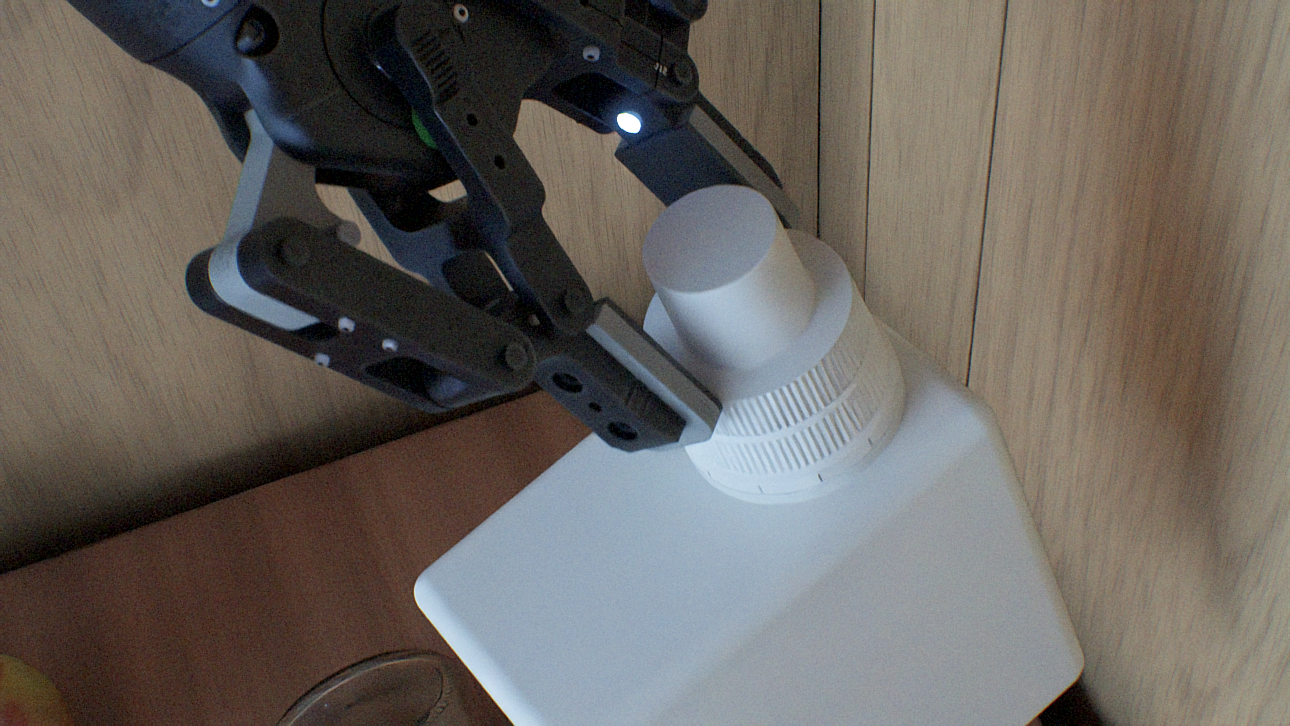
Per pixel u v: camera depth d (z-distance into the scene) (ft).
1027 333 1.976
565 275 1.187
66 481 2.349
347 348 1.117
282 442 2.445
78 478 2.353
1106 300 1.770
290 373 2.358
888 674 1.430
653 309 1.340
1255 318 1.521
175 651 2.221
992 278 2.017
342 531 2.314
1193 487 1.726
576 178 2.298
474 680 2.172
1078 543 2.032
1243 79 1.422
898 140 2.148
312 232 1.065
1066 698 2.224
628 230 2.398
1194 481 1.720
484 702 2.154
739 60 2.257
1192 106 1.505
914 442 1.337
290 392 2.383
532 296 1.170
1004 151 1.880
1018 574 1.461
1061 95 1.719
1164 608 1.875
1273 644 1.677
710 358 1.281
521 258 1.165
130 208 2.079
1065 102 1.716
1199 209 1.549
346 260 1.077
